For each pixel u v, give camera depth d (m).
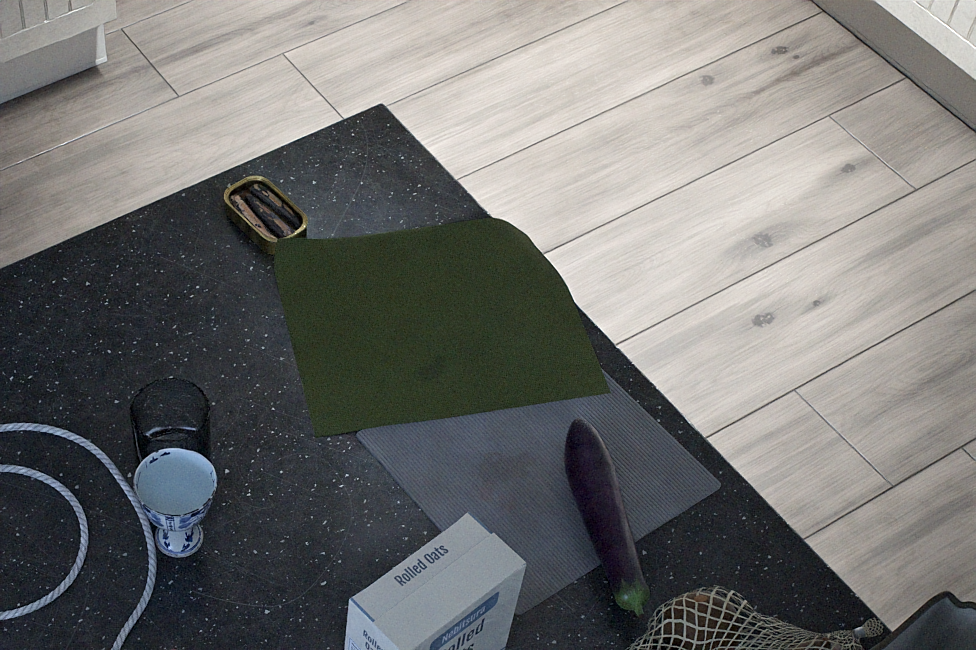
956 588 2.657
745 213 3.143
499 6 3.497
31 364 1.764
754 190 3.179
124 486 1.663
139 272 1.841
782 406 2.873
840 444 2.825
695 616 1.497
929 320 2.987
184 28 3.459
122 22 3.470
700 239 3.104
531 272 1.836
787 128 3.279
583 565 1.612
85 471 1.682
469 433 1.706
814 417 2.859
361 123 1.979
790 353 2.943
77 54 3.345
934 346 2.951
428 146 3.251
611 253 3.084
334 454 1.694
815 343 2.956
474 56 3.405
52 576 1.609
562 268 3.062
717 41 3.430
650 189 3.181
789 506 2.751
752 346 2.952
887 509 2.747
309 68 3.385
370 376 1.752
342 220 1.886
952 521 2.733
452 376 1.749
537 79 3.364
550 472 1.677
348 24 3.465
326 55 3.408
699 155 3.235
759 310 3.002
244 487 1.670
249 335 1.787
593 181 3.194
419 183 1.921
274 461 1.689
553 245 3.096
